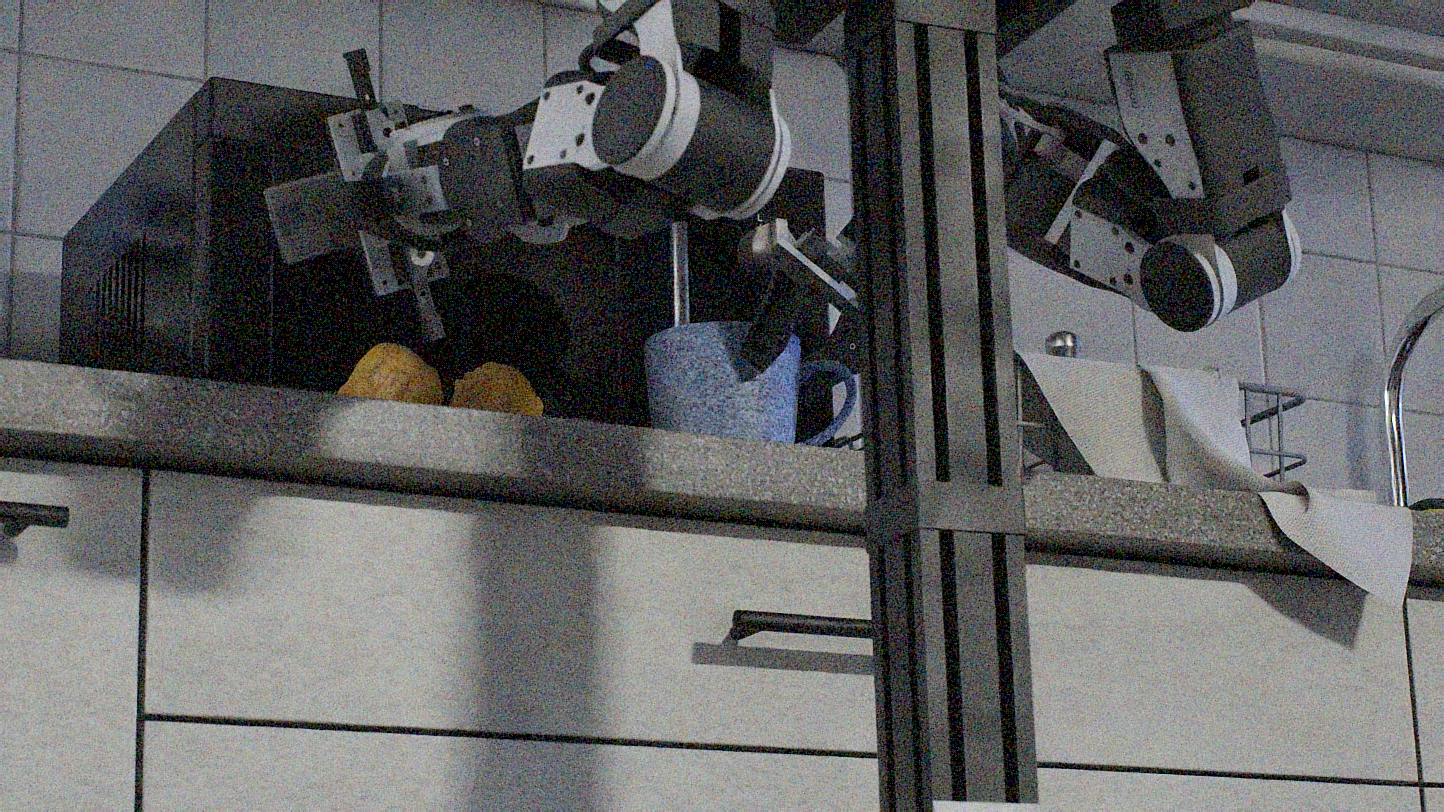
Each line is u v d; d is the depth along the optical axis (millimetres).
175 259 1953
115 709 1628
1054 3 1604
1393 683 2060
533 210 1524
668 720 1786
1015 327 2706
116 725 1626
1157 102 1719
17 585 1620
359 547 1720
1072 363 2108
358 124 1732
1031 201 1839
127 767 1623
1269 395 2828
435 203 1582
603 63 2570
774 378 1900
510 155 1519
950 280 1553
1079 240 1807
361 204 1610
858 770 1840
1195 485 2097
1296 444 2828
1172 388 2108
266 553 1692
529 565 1769
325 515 1715
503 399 1856
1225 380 2170
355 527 1722
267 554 1693
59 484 1645
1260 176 1734
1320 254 2904
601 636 1780
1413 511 2055
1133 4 1738
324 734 1681
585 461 1759
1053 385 2088
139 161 2055
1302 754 2006
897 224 1559
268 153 1930
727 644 1819
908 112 1570
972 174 1587
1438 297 2745
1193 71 1697
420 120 1625
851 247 1880
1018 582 1521
